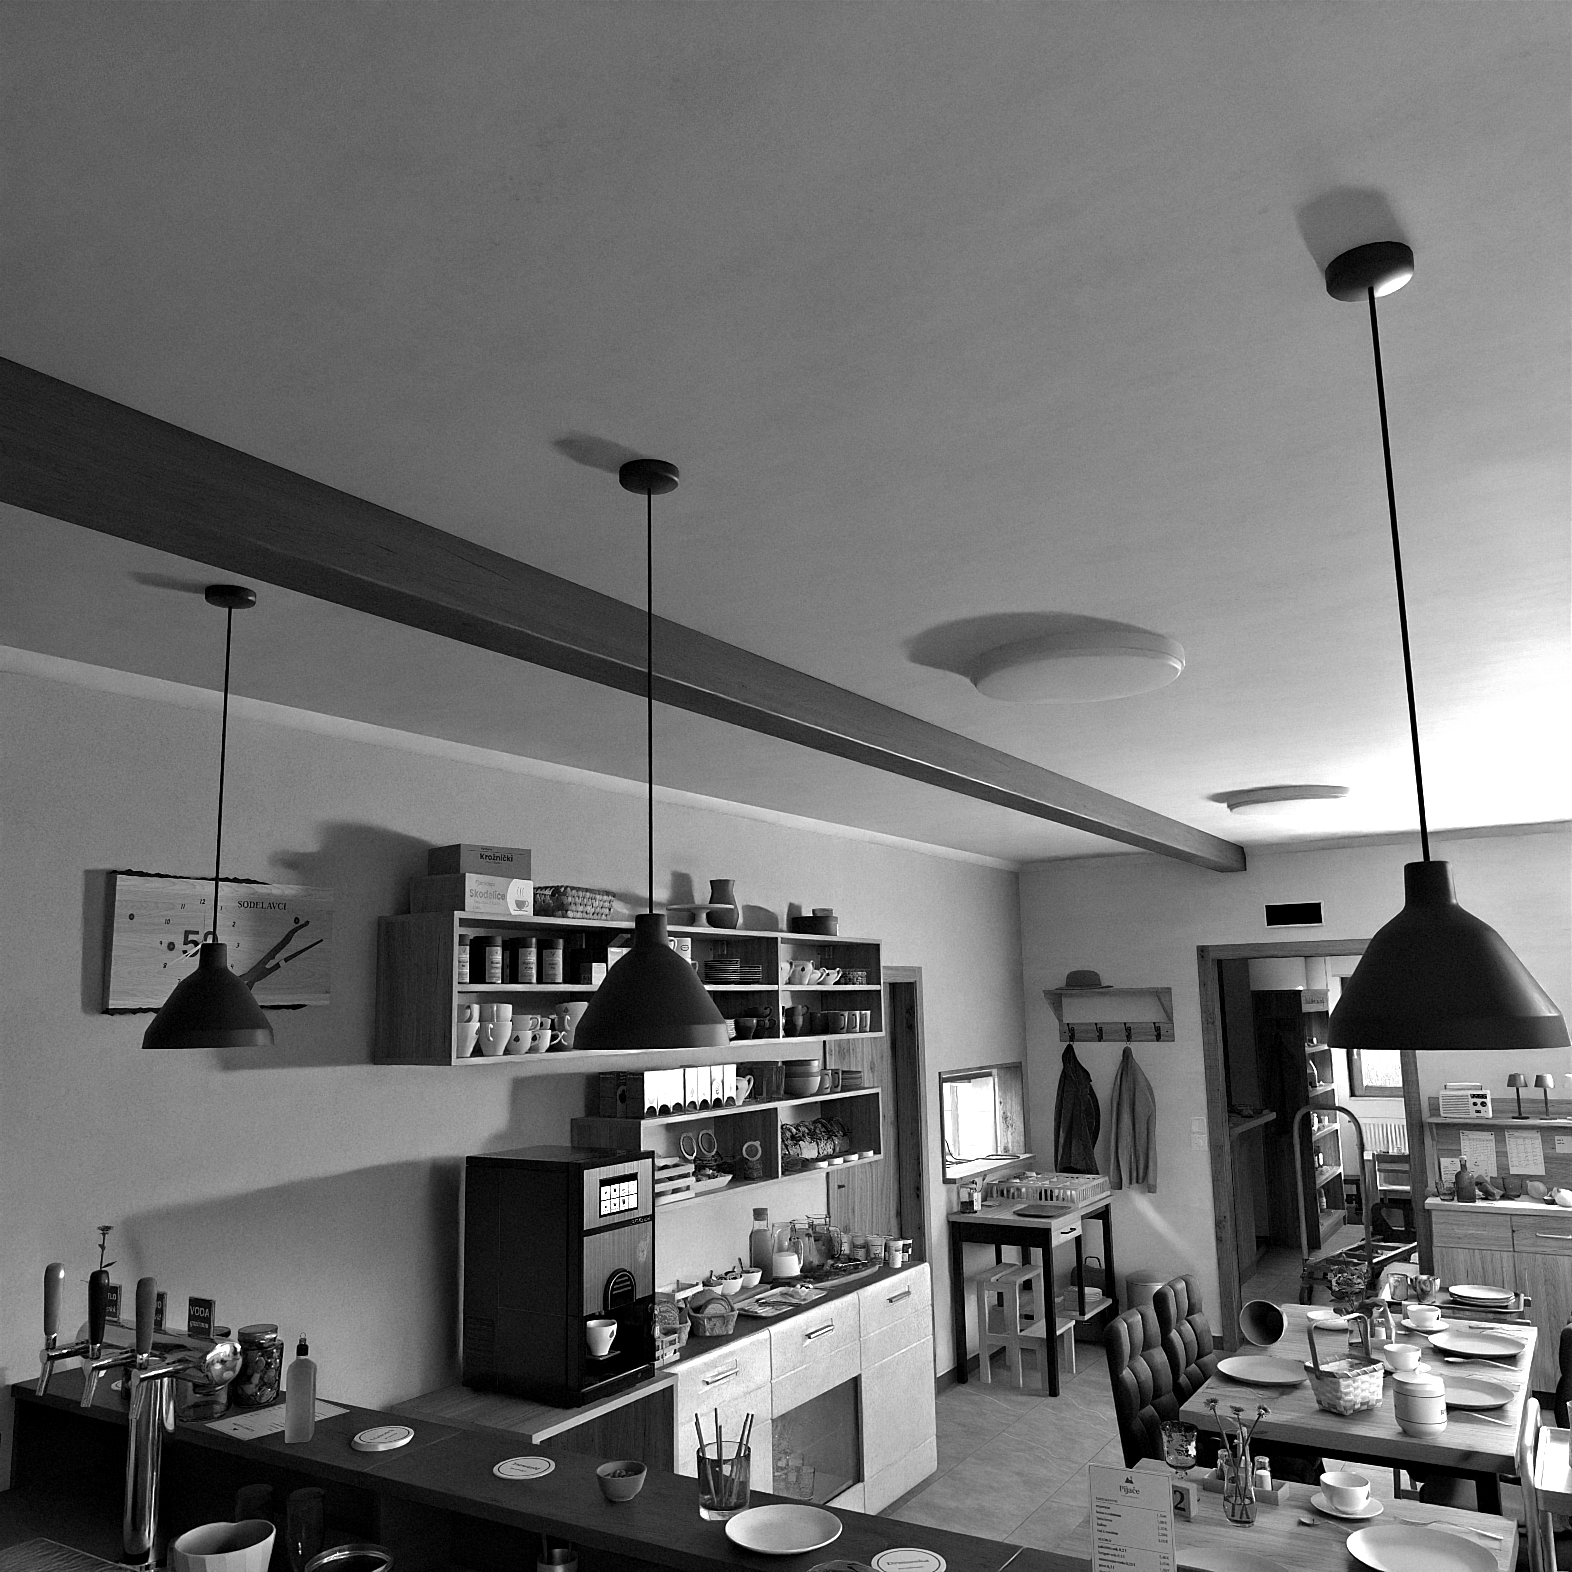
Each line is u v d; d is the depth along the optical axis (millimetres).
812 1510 1895
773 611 2662
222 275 1411
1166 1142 7137
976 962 7125
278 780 3402
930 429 1829
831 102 1160
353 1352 3424
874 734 3446
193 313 1486
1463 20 1076
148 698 3105
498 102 1151
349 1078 3500
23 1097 2775
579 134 1195
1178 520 2199
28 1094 2784
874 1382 4756
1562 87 1158
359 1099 3522
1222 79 1140
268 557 1912
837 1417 4700
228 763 3280
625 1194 3569
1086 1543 2660
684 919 4868
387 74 1113
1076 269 1434
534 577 2355
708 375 1659
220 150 1206
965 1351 6386
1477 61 1124
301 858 3439
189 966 3102
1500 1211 5881
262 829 3346
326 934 3446
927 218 1335
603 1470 2031
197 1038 2236
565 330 1541
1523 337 1603
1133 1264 7150
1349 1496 2748
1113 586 2545
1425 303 1519
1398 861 6696
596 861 4467
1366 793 5270
